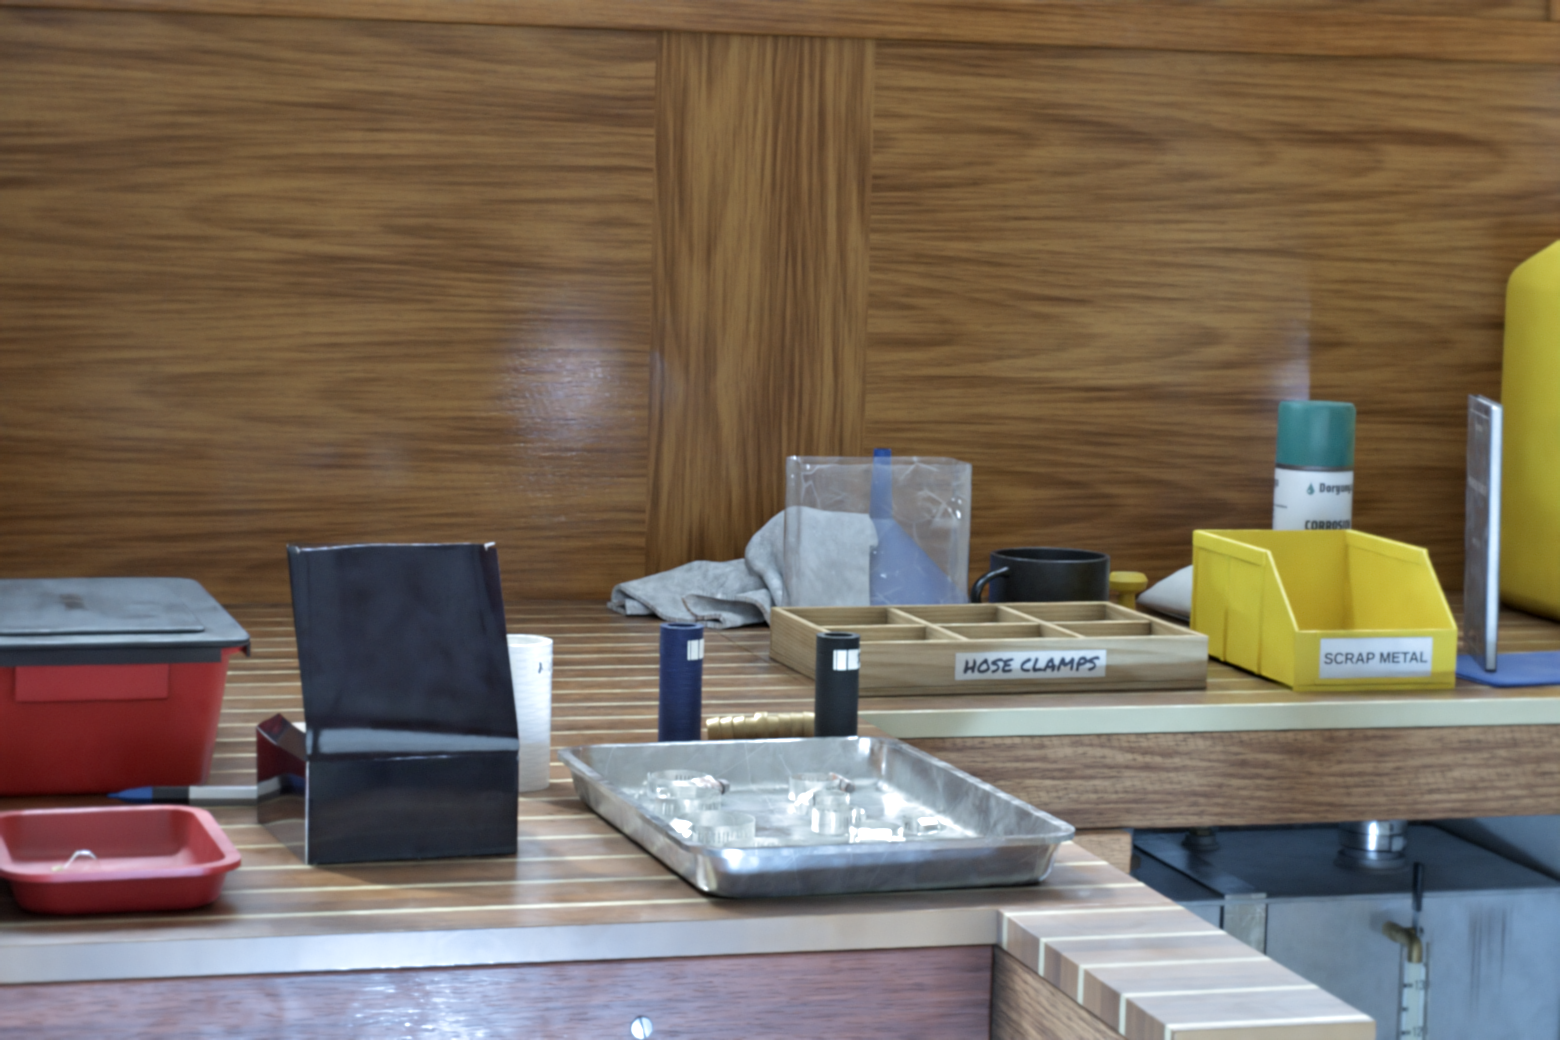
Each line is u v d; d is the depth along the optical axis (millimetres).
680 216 2846
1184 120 2961
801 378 2892
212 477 2763
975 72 2903
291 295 2764
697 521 2881
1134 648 2433
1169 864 2853
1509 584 2933
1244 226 2988
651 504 2868
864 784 2018
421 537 2817
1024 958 1657
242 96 2735
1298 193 2998
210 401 2756
